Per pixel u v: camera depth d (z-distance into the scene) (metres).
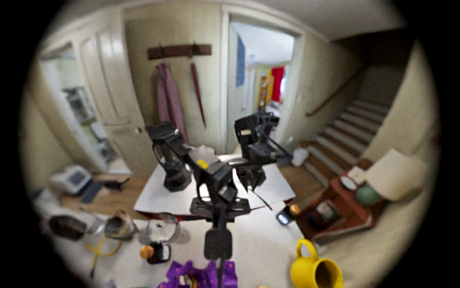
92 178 0.933
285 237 0.248
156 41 0.574
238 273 0.163
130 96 0.603
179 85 0.826
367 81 1.139
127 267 0.115
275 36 1.065
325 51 0.849
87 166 0.941
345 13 0.318
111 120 0.702
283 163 1.527
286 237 0.247
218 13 0.557
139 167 1.083
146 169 1.090
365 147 0.897
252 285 0.131
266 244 0.236
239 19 0.638
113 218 0.152
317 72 0.998
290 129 1.413
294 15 0.576
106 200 0.747
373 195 0.219
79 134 0.724
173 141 0.259
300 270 0.118
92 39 0.307
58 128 0.518
